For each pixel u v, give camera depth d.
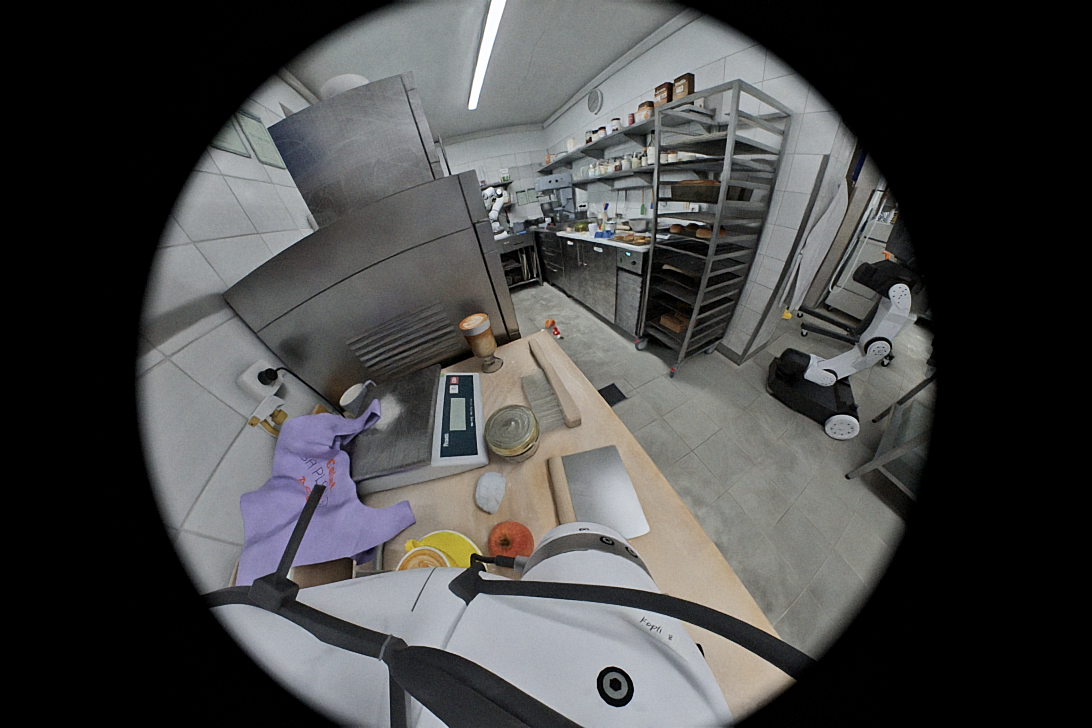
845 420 0.726
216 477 0.194
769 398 1.166
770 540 0.641
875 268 0.464
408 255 0.418
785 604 0.445
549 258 2.790
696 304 1.077
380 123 0.276
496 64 0.907
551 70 1.064
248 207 0.329
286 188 0.478
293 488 0.260
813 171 0.504
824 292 1.582
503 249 2.774
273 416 0.304
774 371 1.141
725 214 1.056
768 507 0.743
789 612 0.418
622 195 1.825
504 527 0.239
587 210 2.268
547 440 0.381
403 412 0.375
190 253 0.192
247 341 0.325
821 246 0.720
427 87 0.970
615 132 1.204
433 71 0.823
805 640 0.324
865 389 0.916
